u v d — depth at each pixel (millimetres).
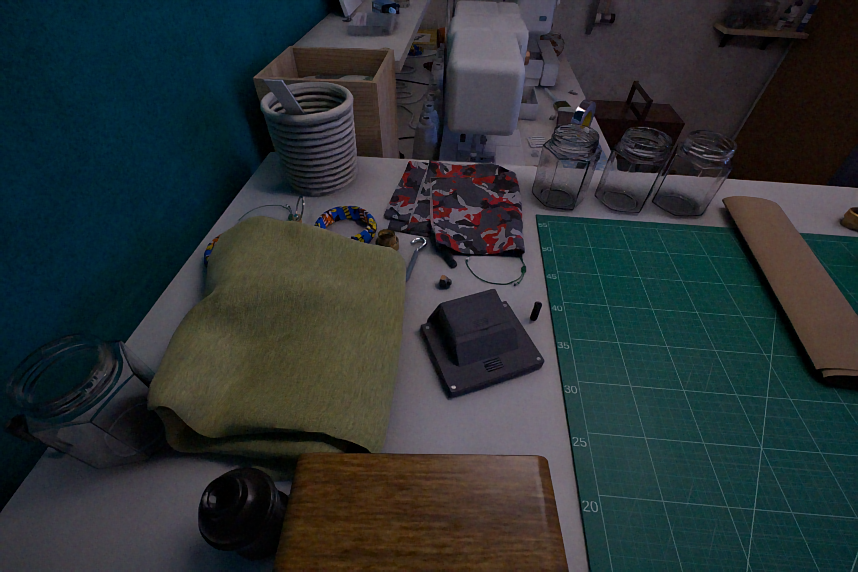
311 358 332
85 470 306
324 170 543
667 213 551
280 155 540
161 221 493
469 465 213
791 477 304
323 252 424
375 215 541
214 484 226
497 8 1057
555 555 185
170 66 486
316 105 571
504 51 695
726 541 274
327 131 503
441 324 389
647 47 1792
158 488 298
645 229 520
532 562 183
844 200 580
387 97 689
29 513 284
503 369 362
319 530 191
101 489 297
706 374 368
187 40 511
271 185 591
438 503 200
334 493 203
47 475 303
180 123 512
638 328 406
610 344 392
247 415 295
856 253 492
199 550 271
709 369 372
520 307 428
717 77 1854
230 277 365
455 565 182
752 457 315
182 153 521
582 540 278
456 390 347
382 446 303
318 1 940
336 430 284
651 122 1778
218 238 474
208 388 304
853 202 577
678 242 502
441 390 359
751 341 395
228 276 366
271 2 719
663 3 1663
